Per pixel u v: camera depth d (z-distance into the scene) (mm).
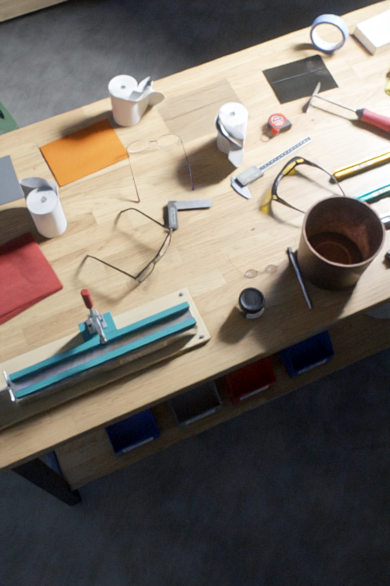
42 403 1211
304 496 1975
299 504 1965
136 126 1513
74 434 1196
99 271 1345
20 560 1910
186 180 1443
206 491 1987
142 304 1310
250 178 1427
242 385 1905
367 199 1392
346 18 1656
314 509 1958
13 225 1399
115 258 1358
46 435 1196
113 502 1978
